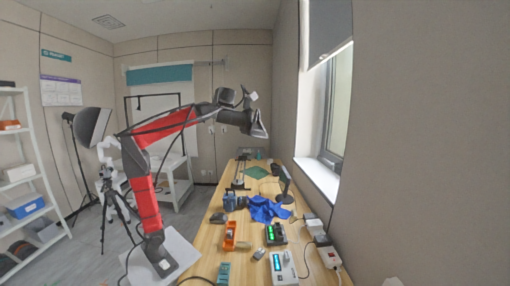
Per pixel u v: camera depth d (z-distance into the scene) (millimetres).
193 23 1906
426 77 209
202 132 2516
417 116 236
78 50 1466
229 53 2232
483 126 124
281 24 1503
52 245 952
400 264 238
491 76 106
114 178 1497
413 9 202
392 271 254
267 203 777
